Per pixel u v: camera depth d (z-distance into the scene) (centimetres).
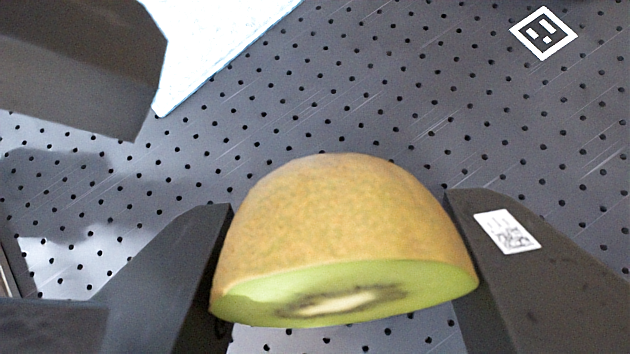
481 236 7.3
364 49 37.7
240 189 35.4
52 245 36.4
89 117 6.3
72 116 6.3
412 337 30.1
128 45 5.3
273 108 37.2
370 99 36.1
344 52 37.9
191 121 38.1
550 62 34.8
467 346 7.7
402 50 37.1
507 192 32.2
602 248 30.6
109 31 5.2
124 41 5.3
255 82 38.3
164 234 8.9
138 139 38.3
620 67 33.8
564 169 32.2
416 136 34.6
